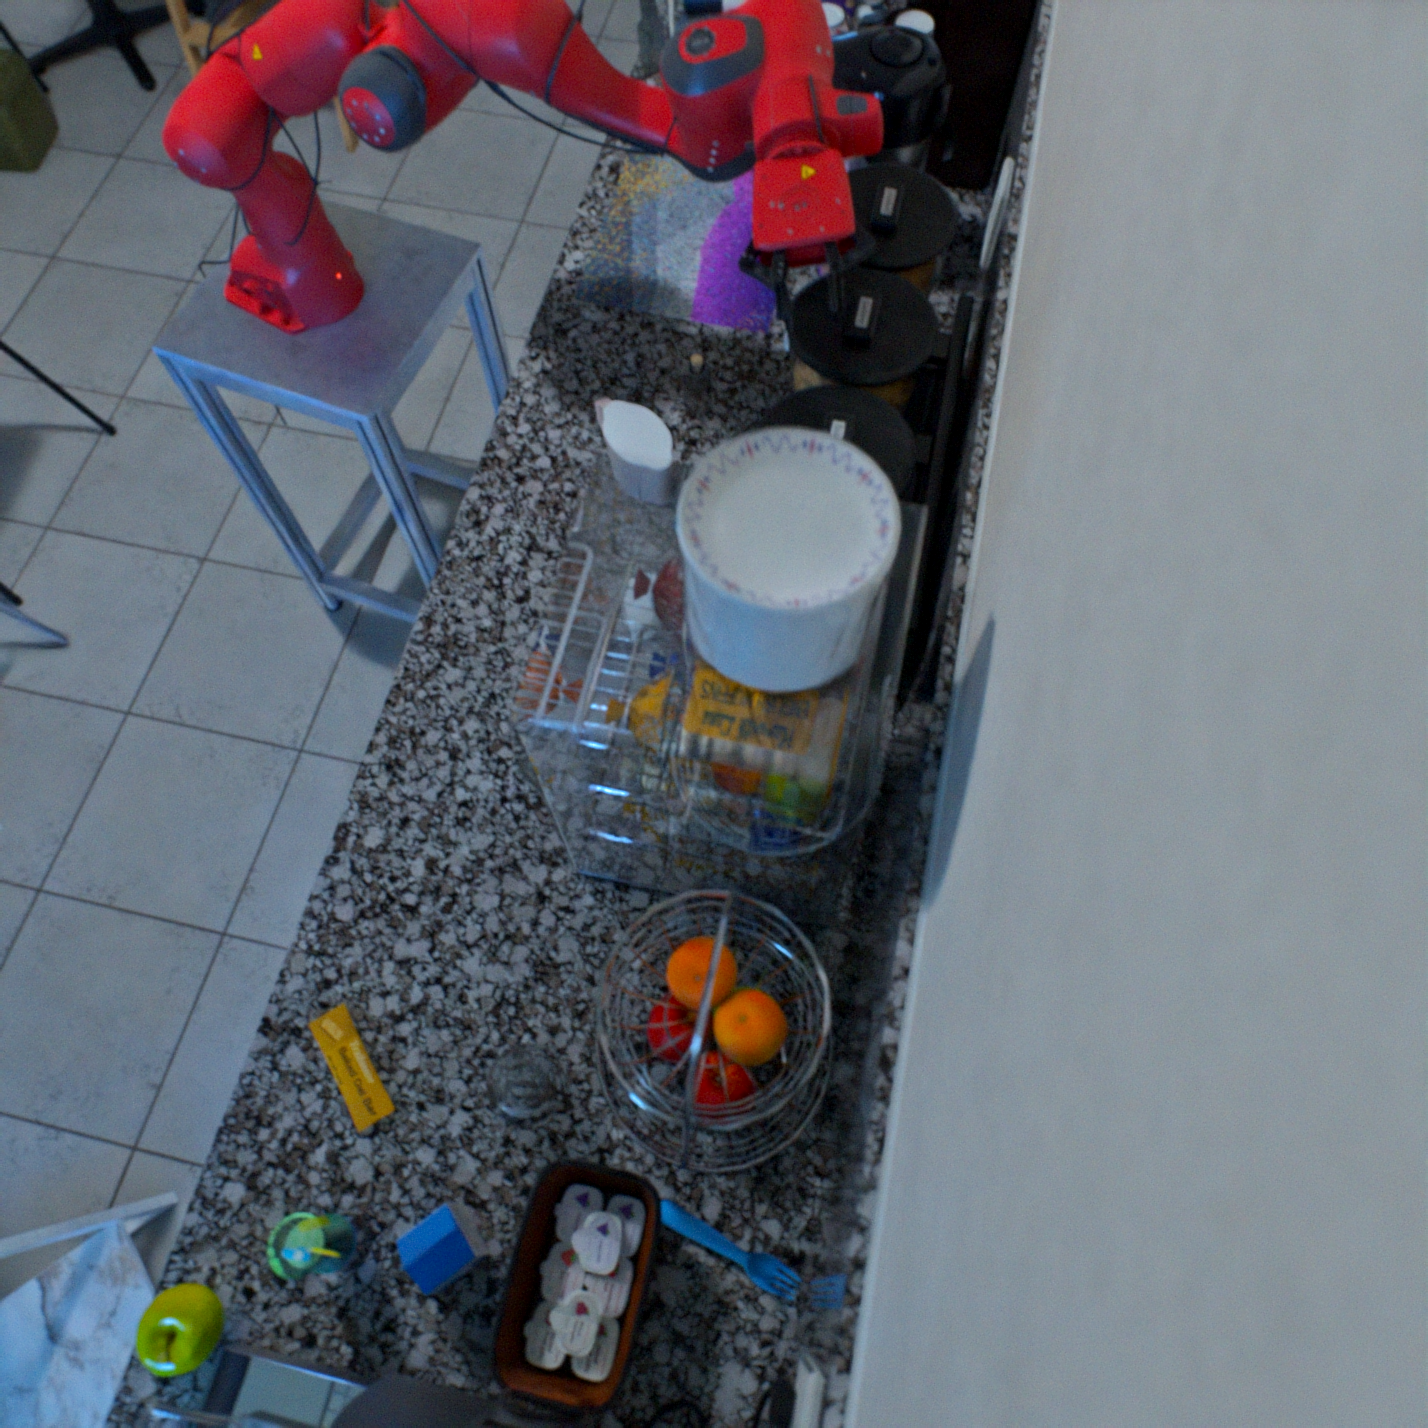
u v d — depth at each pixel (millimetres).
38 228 2989
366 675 2396
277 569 2515
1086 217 775
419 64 1235
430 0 1177
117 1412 1042
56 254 2947
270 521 2148
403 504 1863
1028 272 1081
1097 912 404
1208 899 301
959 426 1325
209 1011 2090
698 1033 770
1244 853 283
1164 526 419
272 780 2292
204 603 2477
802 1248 1099
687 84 1117
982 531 1026
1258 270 368
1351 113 313
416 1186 1125
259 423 2697
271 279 1668
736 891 857
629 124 1250
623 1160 1135
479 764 1325
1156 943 335
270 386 1687
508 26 1159
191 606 2474
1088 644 505
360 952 1229
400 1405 910
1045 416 778
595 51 1232
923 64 1384
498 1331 997
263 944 2146
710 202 1733
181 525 2568
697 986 921
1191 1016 297
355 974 1218
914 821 926
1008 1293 421
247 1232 1108
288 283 1662
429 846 1281
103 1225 1801
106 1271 1788
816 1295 949
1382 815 220
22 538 2555
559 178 3060
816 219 1083
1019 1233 422
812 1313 952
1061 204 930
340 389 1682
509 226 2981
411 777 1319
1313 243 322
